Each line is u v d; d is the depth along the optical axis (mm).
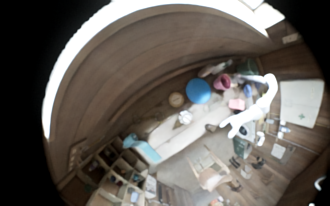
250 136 1402
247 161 2235
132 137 399
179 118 562
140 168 1411
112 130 616
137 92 372
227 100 674
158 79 388
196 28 100
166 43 139
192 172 2074
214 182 1031
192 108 599
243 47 269
